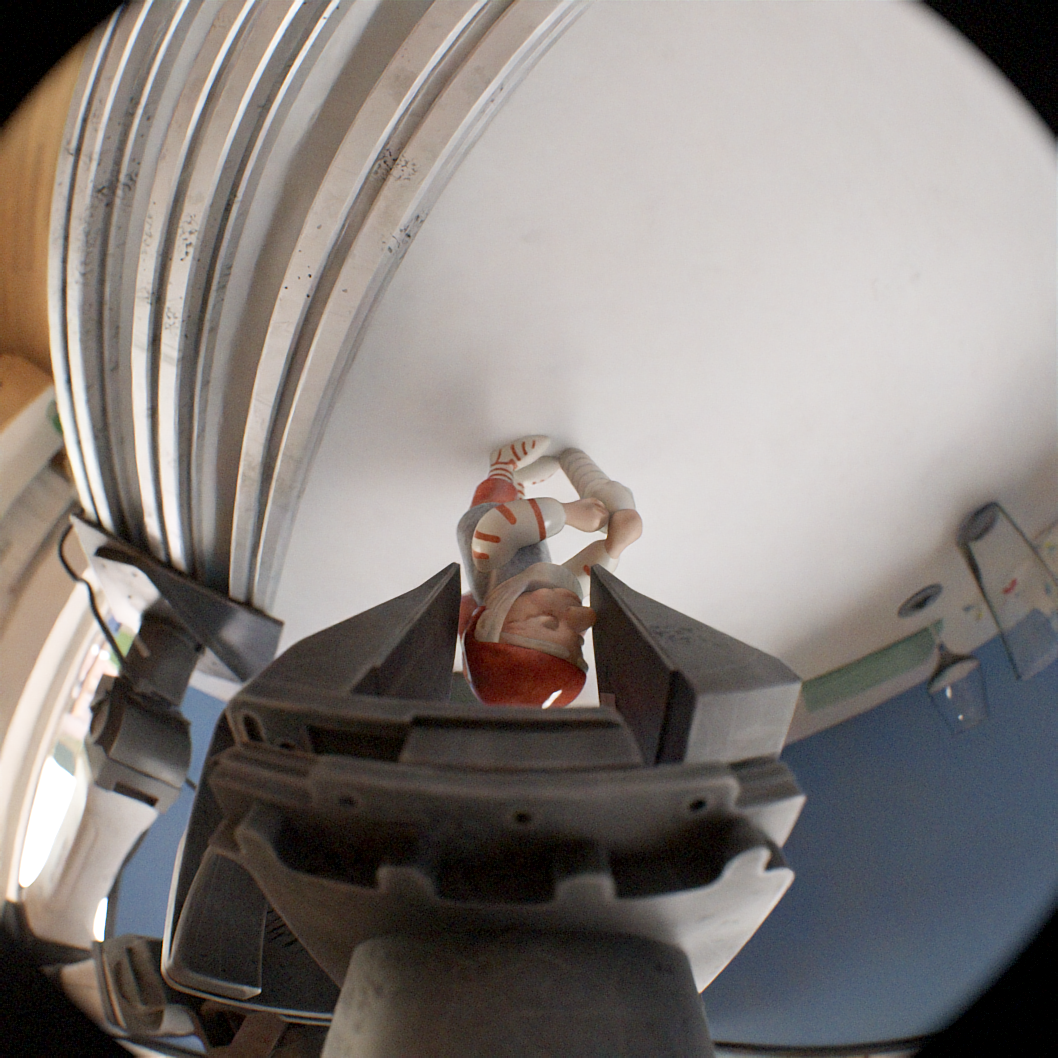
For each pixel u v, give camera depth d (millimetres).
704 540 230
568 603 120
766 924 464
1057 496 173
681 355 152
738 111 79
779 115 77
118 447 175
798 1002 292
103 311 111
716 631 76
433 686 96
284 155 92
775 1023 285
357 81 76
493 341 152
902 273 106
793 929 416
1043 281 74
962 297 103
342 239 100
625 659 89
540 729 51
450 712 51
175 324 109
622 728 50
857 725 558
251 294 131
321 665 61
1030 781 217
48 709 724
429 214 115
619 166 101
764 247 115
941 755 388
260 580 225
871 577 257
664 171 101
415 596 97
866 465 182
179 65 50
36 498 947
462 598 142
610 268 129
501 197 112
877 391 149
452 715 51
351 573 265
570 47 71
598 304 139
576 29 65
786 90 69
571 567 145
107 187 67
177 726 225
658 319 142
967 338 116
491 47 57
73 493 1055
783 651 341
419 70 61
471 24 54
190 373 134
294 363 131
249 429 146
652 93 80
